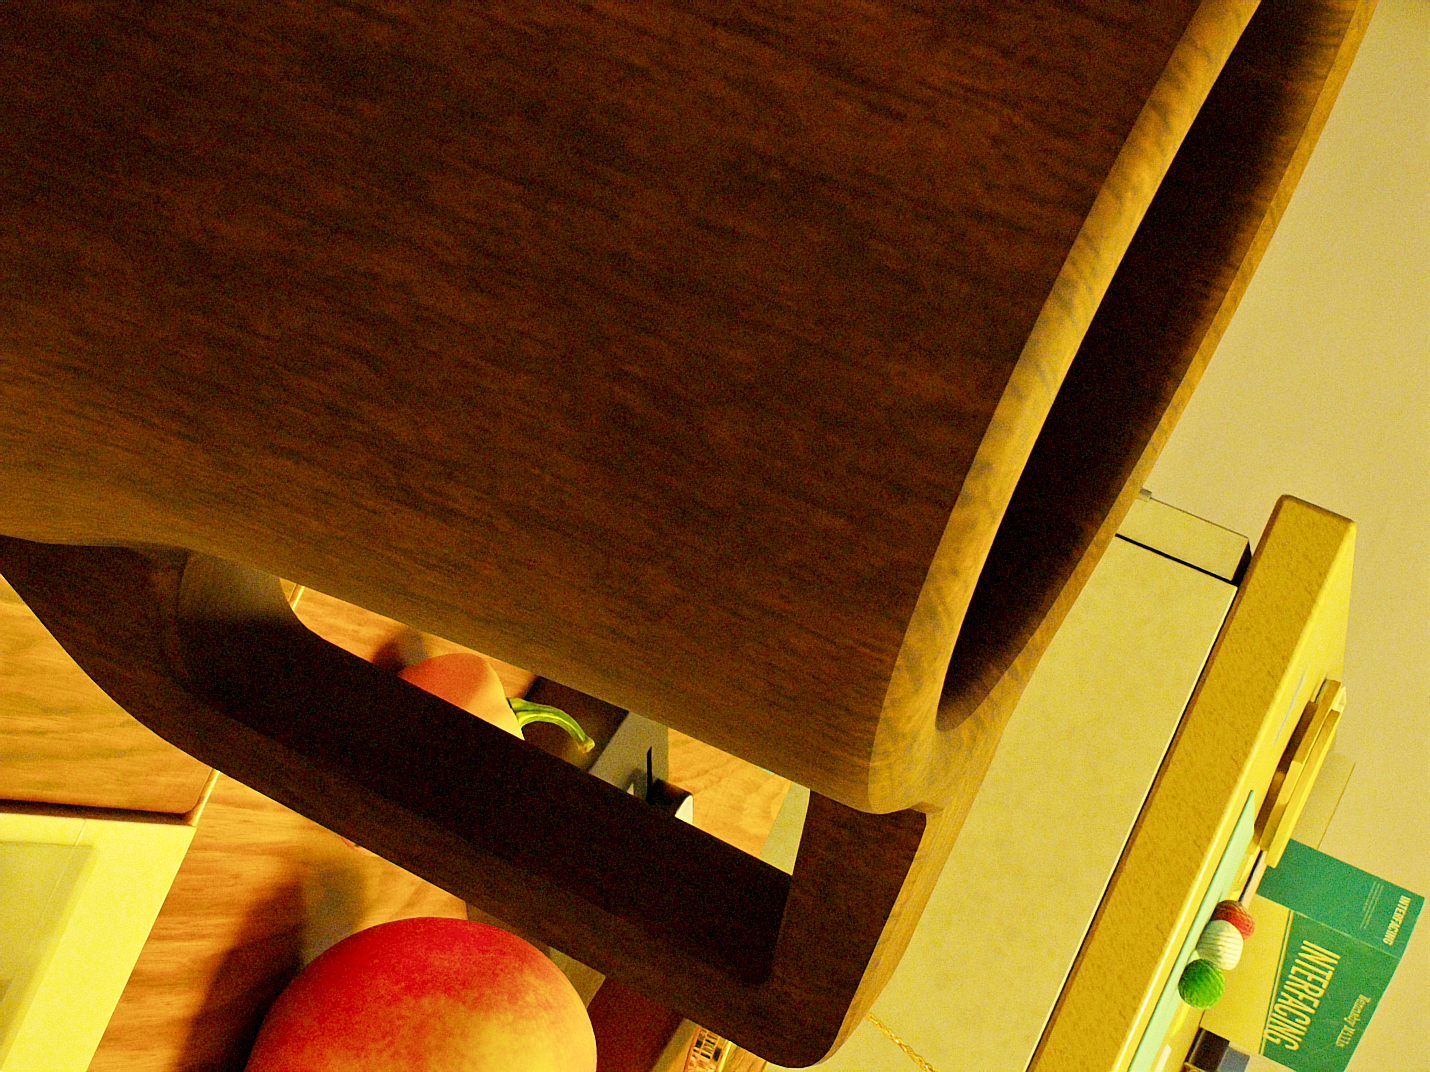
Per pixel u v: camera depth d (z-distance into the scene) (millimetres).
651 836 272
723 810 895
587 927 263
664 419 180
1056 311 168
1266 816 1274
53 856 439
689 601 190
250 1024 561
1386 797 2441
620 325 179
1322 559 1017
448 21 177
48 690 418
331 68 179
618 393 181
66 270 193
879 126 170
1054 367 171
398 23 177
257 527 212
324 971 547
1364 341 2512
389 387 189
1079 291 168
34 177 189
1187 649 1024
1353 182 2539
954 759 226
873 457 175
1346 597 1200
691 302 176
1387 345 2506
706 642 193
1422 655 2453
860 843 243
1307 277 2535
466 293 182
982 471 173
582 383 182
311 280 186
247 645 282
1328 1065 1809
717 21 173
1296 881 1698
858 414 174
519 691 639
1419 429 2486
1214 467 2528
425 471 193
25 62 185
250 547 219
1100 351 262
